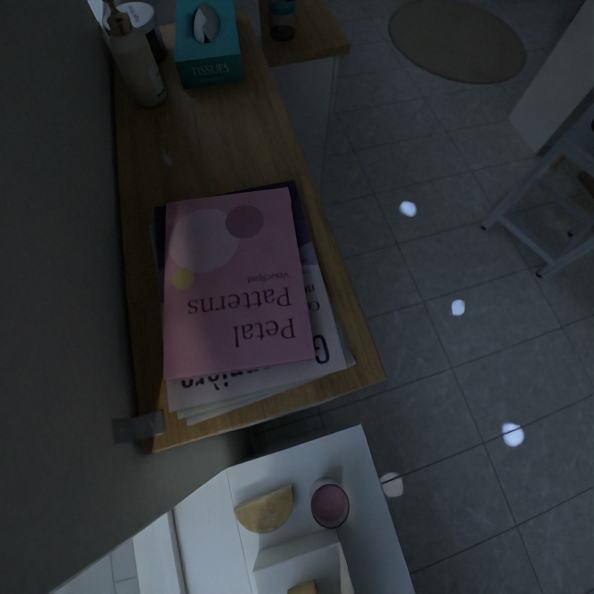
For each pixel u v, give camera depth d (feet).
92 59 1.631
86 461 0.834
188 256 1.248
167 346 1.116
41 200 0.931
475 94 6.214
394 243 4.886
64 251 0.994
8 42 0.908
